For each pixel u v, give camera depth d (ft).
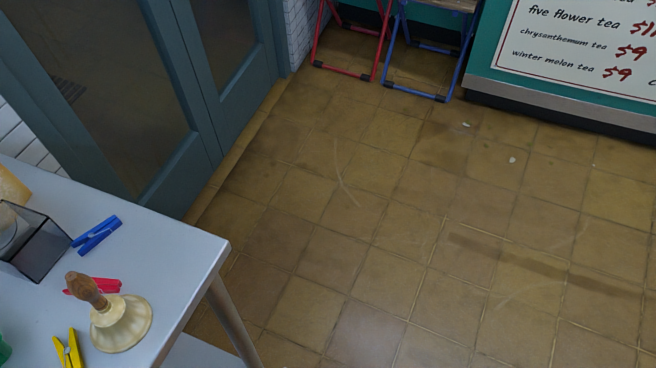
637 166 6.174
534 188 6.055
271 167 6.361
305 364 5.030
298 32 6.914
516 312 5.252
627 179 6.081
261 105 6.943
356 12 7.678
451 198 6.017
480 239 5.711
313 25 7.329
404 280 5.470
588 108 6.068
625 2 5.008
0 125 3.256
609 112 6.006
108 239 2.653
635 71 5.494
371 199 6.048
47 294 2.503
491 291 5.378
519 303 5.302
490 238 5.714
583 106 6.072
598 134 6.452
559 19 5.358
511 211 5.895
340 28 7.742
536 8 5.359
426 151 6.412
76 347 2.318
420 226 5.825
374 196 6.070
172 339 2.402
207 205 6.083
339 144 6.525
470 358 5.017
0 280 2.555
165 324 2.394
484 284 5.421
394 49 7.449
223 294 2.990
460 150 6.401
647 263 5.512
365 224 5.863
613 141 6.385
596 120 6.330
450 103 6.836
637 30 5.166
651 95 5.640
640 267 5.490
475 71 6.283
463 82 6.480
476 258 5.586
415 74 7.157
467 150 6.397
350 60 7.361
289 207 6.026
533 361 4.994
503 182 6.116
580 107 6.098
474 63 6.198
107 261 2.584
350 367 5.000
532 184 6.087
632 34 5.212
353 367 4.999
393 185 6.147
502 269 5.509
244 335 3.622
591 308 5.262
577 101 6.050
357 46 7.515
